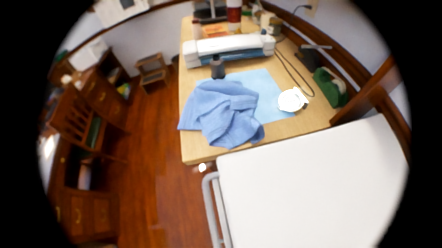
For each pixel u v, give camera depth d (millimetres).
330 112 329
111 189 1116
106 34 1032
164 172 1185
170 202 1057
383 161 160
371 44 207
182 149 307
